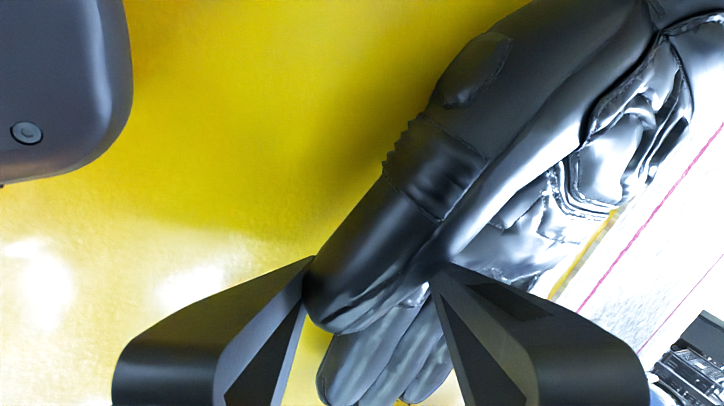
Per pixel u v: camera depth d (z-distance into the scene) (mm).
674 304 474
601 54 107
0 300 108
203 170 117
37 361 122
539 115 105
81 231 109
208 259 133
